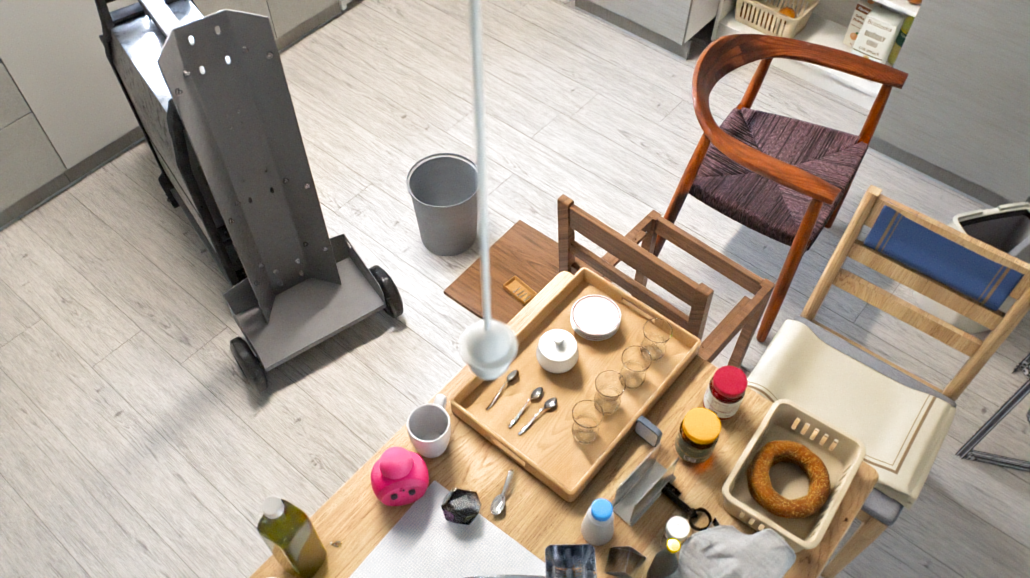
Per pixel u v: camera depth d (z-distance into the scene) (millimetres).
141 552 2324
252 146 2226
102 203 3112
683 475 1643
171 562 2306
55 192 3128
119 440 2530
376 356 2698
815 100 3409
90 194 3140
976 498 2391
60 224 3052
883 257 1989
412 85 3492
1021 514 2361
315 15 3673
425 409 1639
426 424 1678
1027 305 1823
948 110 2849
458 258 2936
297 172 2313
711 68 2449
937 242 1880
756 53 2526
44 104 2843
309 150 3267
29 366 2690
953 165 2967
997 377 2627
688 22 3370
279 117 2153
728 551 1434
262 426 2553
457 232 2833
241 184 2293
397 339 2736
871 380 2075
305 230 2527
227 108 2098
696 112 2330
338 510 1608
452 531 1581
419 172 2844
